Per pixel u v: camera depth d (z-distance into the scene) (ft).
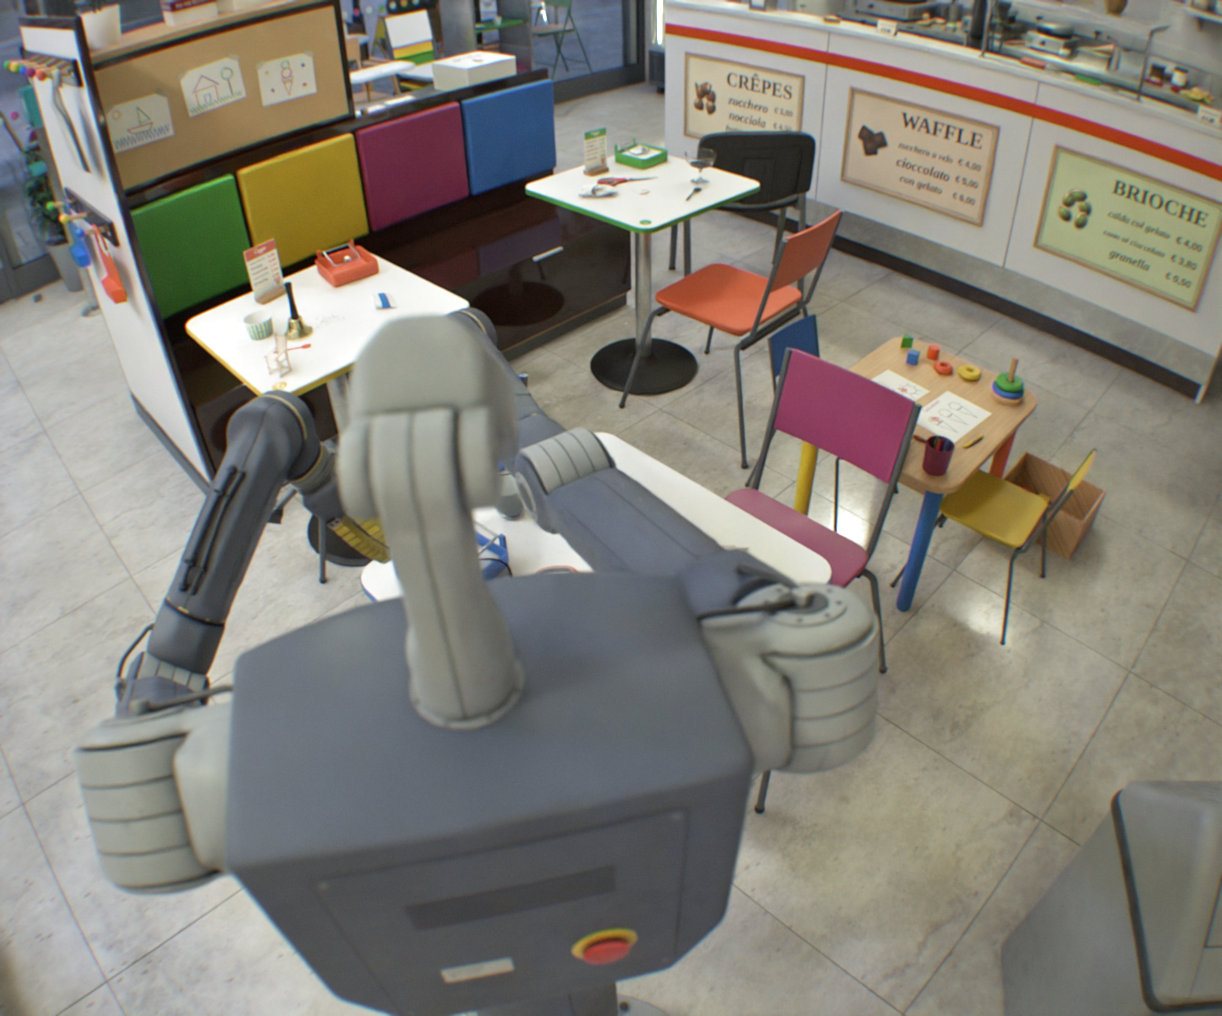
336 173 9.549
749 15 12.502
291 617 7.871
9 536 8.792
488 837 1.479
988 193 11.273
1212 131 8.517
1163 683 6.964
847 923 5.557
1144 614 7.613
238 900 5.688
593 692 1.666
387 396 1.394
